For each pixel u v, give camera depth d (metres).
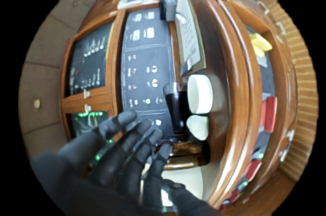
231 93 0.060
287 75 0.068
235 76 0.054
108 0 0.346
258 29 0.090
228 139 0.065
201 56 0.139
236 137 0.058
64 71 0.313
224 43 0.053
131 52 0.372
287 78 0.070
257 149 0.140
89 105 0.348
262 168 0.127
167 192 0.055
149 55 0.376
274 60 0.096
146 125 0.088
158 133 0.100
